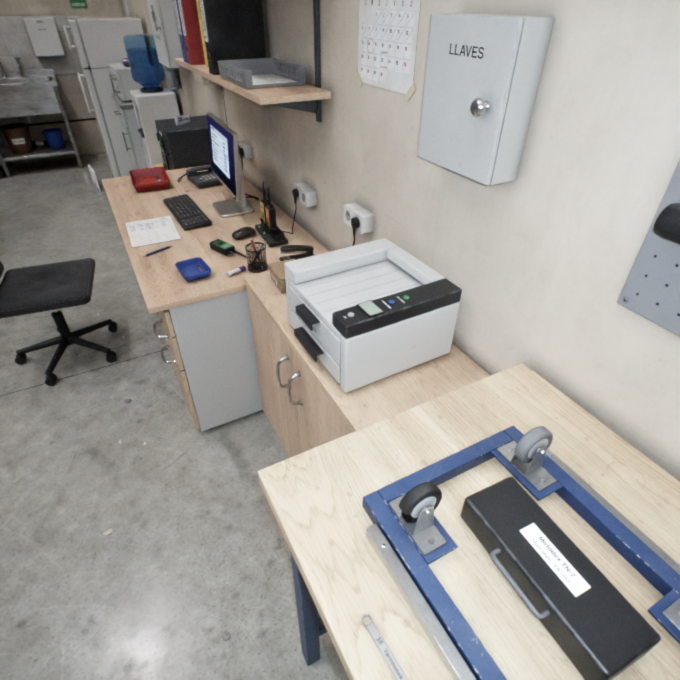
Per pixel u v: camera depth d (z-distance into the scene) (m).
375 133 1.458
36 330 2.767
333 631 0.656
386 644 0.639
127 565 1.630
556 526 0.724
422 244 1.402
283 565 1.631
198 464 1.980
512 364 1.200
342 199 1.783
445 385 1.242
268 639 1.443
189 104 3.618
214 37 1.847
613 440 0.938
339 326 1.106
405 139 1.331
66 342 2.496
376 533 0.752
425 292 1.196
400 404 1.184
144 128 3.834
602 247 0.887
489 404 1.020
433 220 1.322
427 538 0.734
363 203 1.648
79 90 5.369
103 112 4.459
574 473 0.847
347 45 1.458
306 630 1.229
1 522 1.761
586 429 0.962
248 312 1.856
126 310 2.943
